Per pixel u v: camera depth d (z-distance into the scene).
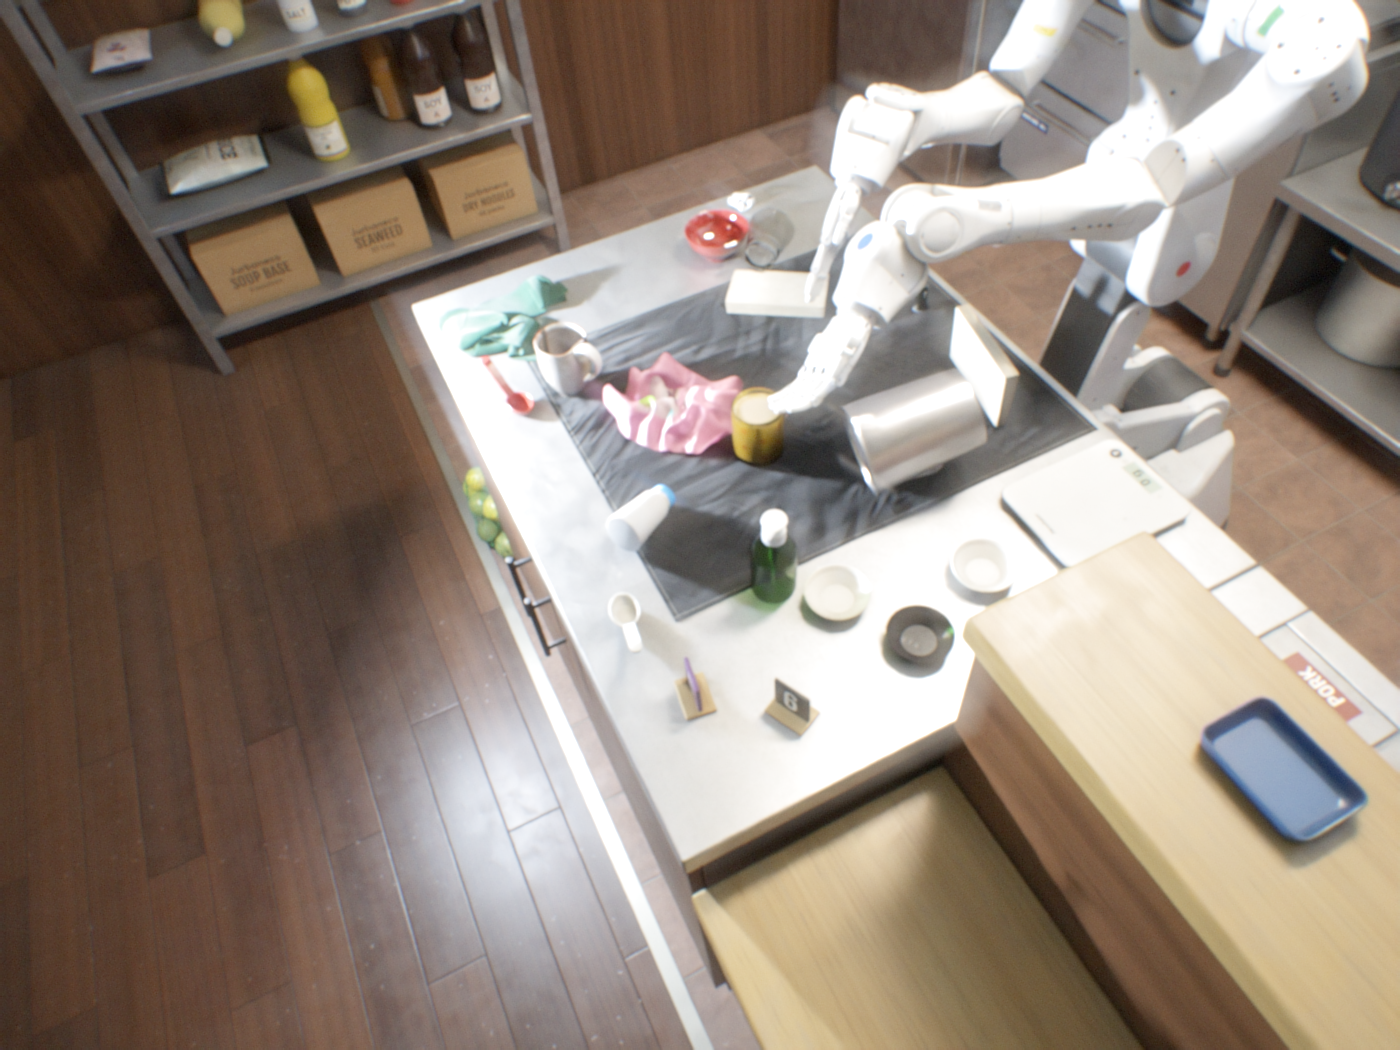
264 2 2.684
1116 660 0.945
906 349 1.643
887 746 1.193
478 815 2.065
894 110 1.403
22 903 2.016
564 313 1.772
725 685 1.262
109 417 2.958
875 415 1.331
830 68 3.707
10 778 2.202
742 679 1.266
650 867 1.969
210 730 2.243
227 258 2.850
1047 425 1.509
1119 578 1.004
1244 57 1.367
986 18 2.864
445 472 2.706
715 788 1.174
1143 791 0.861
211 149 2.742
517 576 1.636
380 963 1.888
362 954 1.901
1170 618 0.970
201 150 2.744
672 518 1.445
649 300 1.779
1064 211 1.286
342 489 2.697
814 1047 1.088
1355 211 2.195
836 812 1.301
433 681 2.283
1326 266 2.686
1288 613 1.270
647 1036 1.773
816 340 1.300
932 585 1.338
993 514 1.408
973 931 1.153
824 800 1.188
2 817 2.142
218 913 1.973
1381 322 2.379
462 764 2.143
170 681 2.336
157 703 2.300
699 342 1.693
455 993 1.844
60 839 2.099
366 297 3.247
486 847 2.020
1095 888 1.025
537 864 1.989
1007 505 1.417
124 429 2.919
